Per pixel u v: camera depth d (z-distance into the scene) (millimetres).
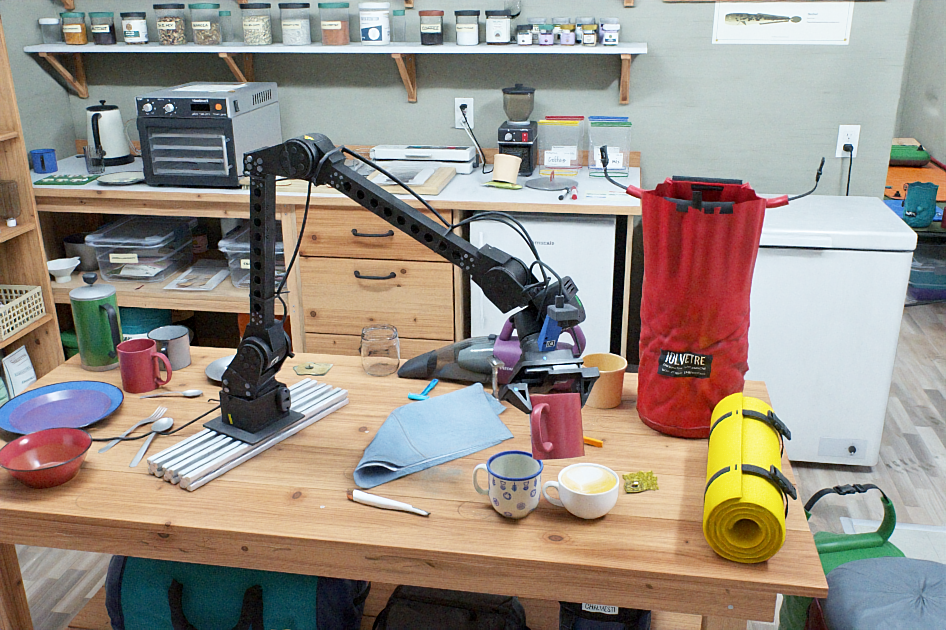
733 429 1524
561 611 1661
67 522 1519
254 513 1510
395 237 3028
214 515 1506
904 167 5642
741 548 1365
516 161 3063
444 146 3381
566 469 1516
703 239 1583
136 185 3195
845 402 2953
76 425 1809
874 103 3181
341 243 3070
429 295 3081
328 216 3043
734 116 3278
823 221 2864
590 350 3080
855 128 3216
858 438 2989
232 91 3111
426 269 3049
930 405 3522
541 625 1990
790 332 2902
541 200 2917
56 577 2576
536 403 1371
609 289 2992
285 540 1453
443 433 1753
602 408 1855
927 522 2781
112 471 1644
